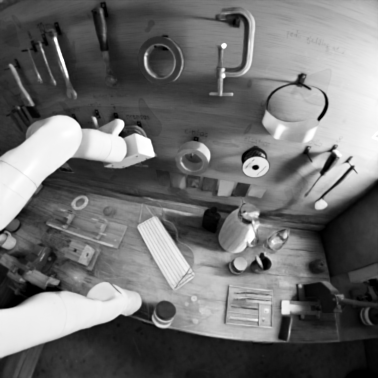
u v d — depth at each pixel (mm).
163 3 271
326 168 481
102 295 393
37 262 634
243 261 696
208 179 700
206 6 267
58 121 209
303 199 686
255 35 295
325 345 1026
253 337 552
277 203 743
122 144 383
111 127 382
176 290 682
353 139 420
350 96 335
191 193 805
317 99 368
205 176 691
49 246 759
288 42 290
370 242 527
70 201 971
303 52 297
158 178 758
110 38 337
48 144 200
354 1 191
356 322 544
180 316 608
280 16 255
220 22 288
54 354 908
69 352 944
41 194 993
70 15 290
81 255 658
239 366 982
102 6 276
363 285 657
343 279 691
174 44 303
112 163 425
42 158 196
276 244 801
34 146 184
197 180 718
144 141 445
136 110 501
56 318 202
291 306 596
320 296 545
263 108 425
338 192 607
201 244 837
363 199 607
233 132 505
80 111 531
